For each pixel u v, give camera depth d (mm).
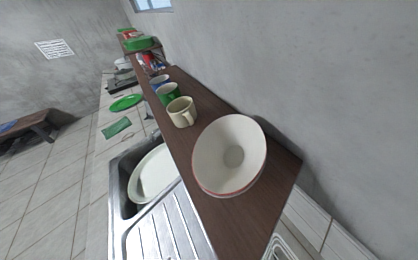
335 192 286
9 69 1463
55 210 1023
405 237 212
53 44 1636
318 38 187
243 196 266
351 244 301
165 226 522
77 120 1889
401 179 182
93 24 1845
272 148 348
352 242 296
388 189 201
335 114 214
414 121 149
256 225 230
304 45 206
